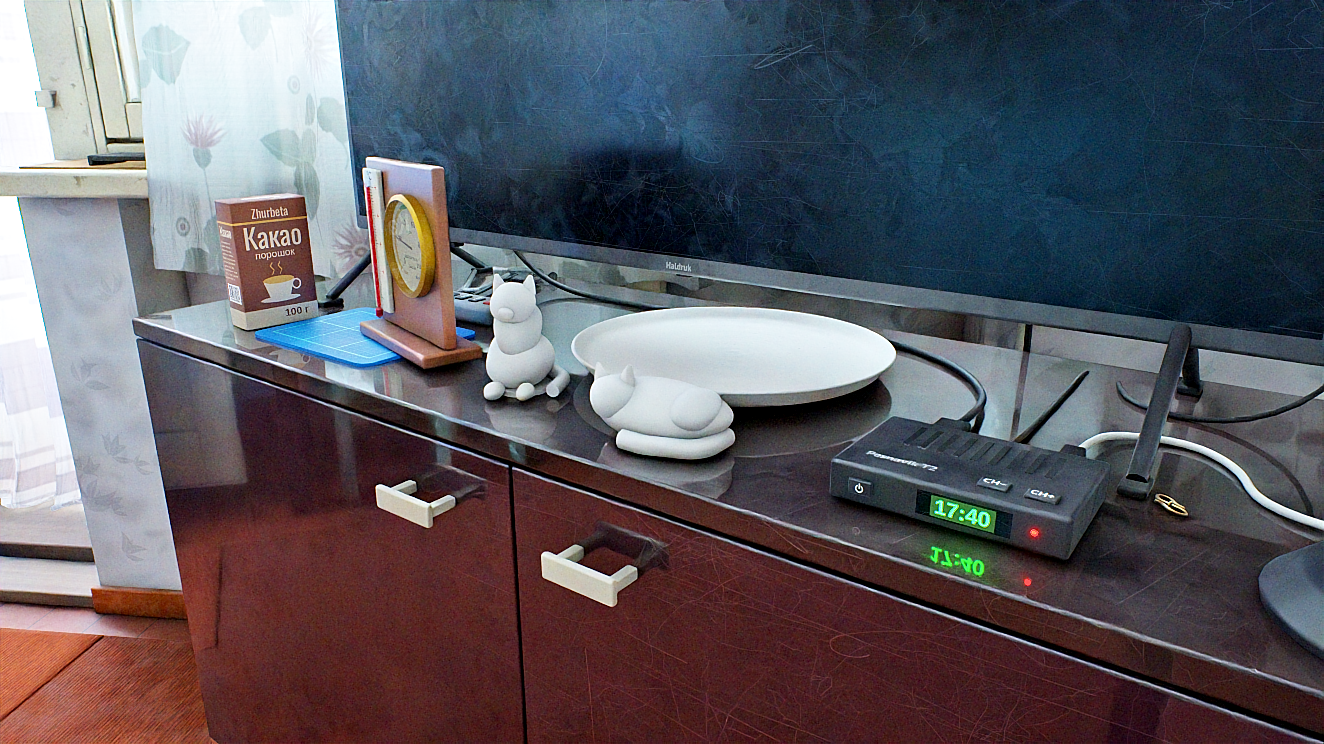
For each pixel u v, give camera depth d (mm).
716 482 538
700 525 527
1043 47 587
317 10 1157
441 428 655
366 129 1031
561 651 633
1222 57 530
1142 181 571
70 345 1544
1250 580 429
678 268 810
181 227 1331
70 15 1494
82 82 1526
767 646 517
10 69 1753
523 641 658
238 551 913
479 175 936
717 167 759
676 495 531
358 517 755
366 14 982
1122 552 456
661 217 807
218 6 1214
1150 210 572
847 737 498
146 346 926
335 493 768
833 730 503
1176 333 575
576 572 557
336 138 1206
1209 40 532
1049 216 610
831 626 486
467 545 671
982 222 638
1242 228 545
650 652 578
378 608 772
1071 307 615
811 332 829
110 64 1509
